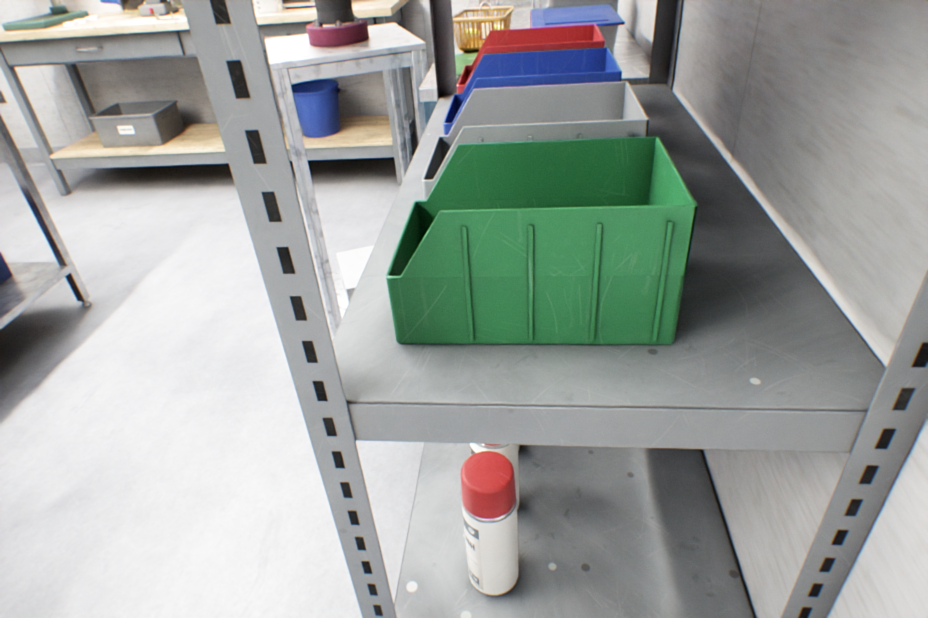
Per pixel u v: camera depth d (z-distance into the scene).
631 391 0.447
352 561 0.574
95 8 3.467
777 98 0.653
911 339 0.375
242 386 1.956
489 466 0.679
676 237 0.434
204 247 2.830
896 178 0.443
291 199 0.363
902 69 0.435
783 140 0.638
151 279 2.606
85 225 3.151
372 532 0.544
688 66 1.012
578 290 0.467
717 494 0.870
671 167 0.483
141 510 1.565
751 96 0.728
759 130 0.704
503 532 0.691
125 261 2.768
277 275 0.396
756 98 0.713
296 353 0.432
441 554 0.815
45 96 3.797
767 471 0.687
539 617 0.734
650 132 0.921
